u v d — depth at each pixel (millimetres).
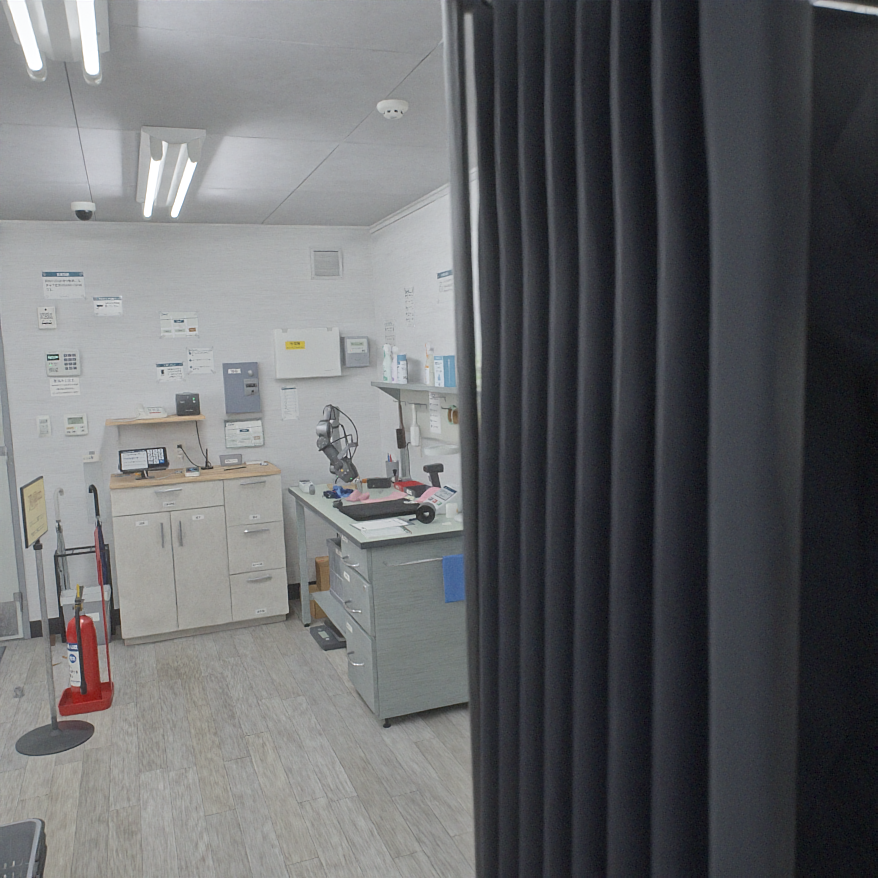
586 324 628
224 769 3132
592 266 624
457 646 3490
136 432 4857
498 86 739
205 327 4951
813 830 1095
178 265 4865
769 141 473
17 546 4666
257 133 2972
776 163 473
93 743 3391
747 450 484
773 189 474
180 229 4852
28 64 1941
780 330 526
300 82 2436
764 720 492
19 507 4660
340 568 4453
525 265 712
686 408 543
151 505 4470
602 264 626
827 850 1107
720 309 485
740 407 484
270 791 2960
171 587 4545
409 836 2651
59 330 4660
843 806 1111
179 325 4894
